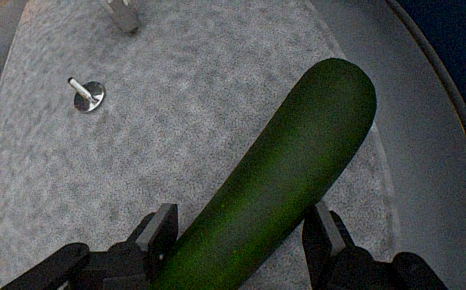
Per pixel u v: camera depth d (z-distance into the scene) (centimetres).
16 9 42.2
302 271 7.8
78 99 21.3
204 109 15.1
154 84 18.2
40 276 7.4
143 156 16.4
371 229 6.1
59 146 21.0
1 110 28.7
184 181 14.1
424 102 5.2
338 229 5.3
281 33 13.3
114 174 17.1
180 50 18.0
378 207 6.2
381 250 5.2
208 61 16.2
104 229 15.7
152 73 18.7
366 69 8.8
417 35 5.7
